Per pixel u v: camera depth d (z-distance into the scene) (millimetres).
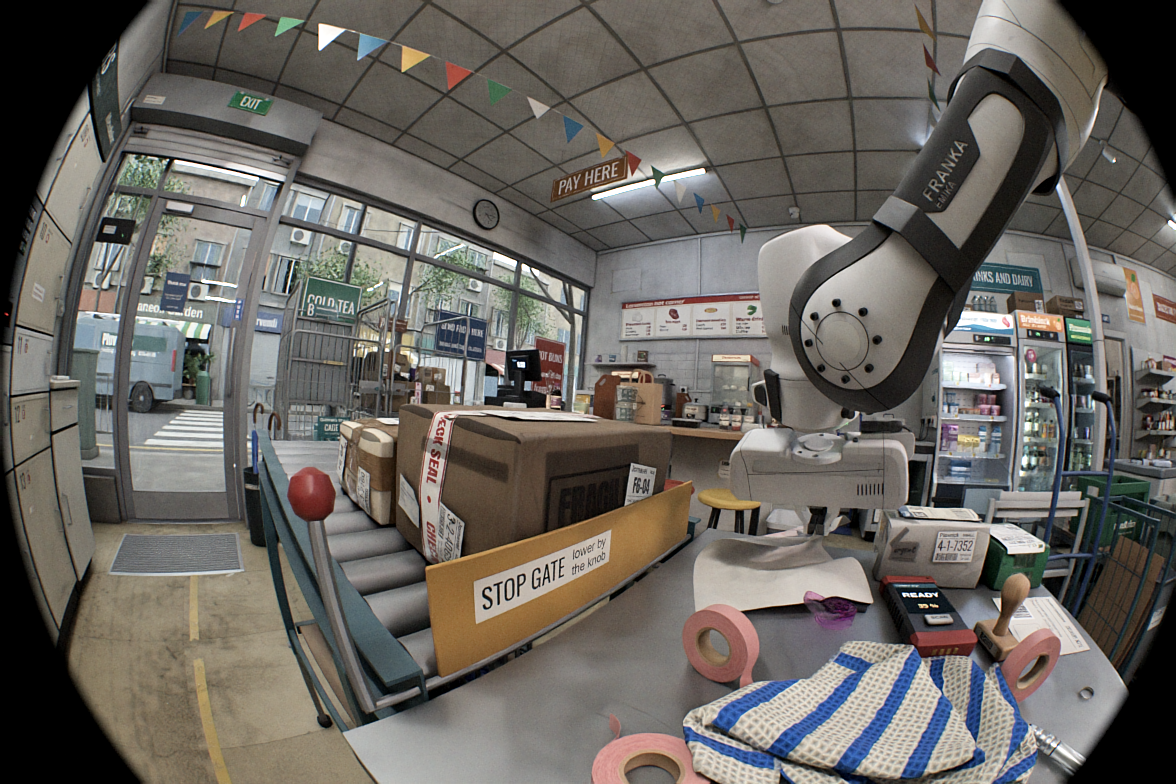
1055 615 125
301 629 585
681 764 128
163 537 971
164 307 1150
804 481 345
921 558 318
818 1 878
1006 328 1741
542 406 2785
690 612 330
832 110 1693
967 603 238
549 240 4125
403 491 360
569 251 4435
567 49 1555
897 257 144
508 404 2377
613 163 2356
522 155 2726
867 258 158
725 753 132
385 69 1494
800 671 216
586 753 149
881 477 292
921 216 123
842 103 1593
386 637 196
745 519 2067
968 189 100
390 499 415
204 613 714
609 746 144
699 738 143
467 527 297
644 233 4214
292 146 1529
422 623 272
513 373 2805
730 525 2115
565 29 1389
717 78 1693
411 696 169
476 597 224
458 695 185
